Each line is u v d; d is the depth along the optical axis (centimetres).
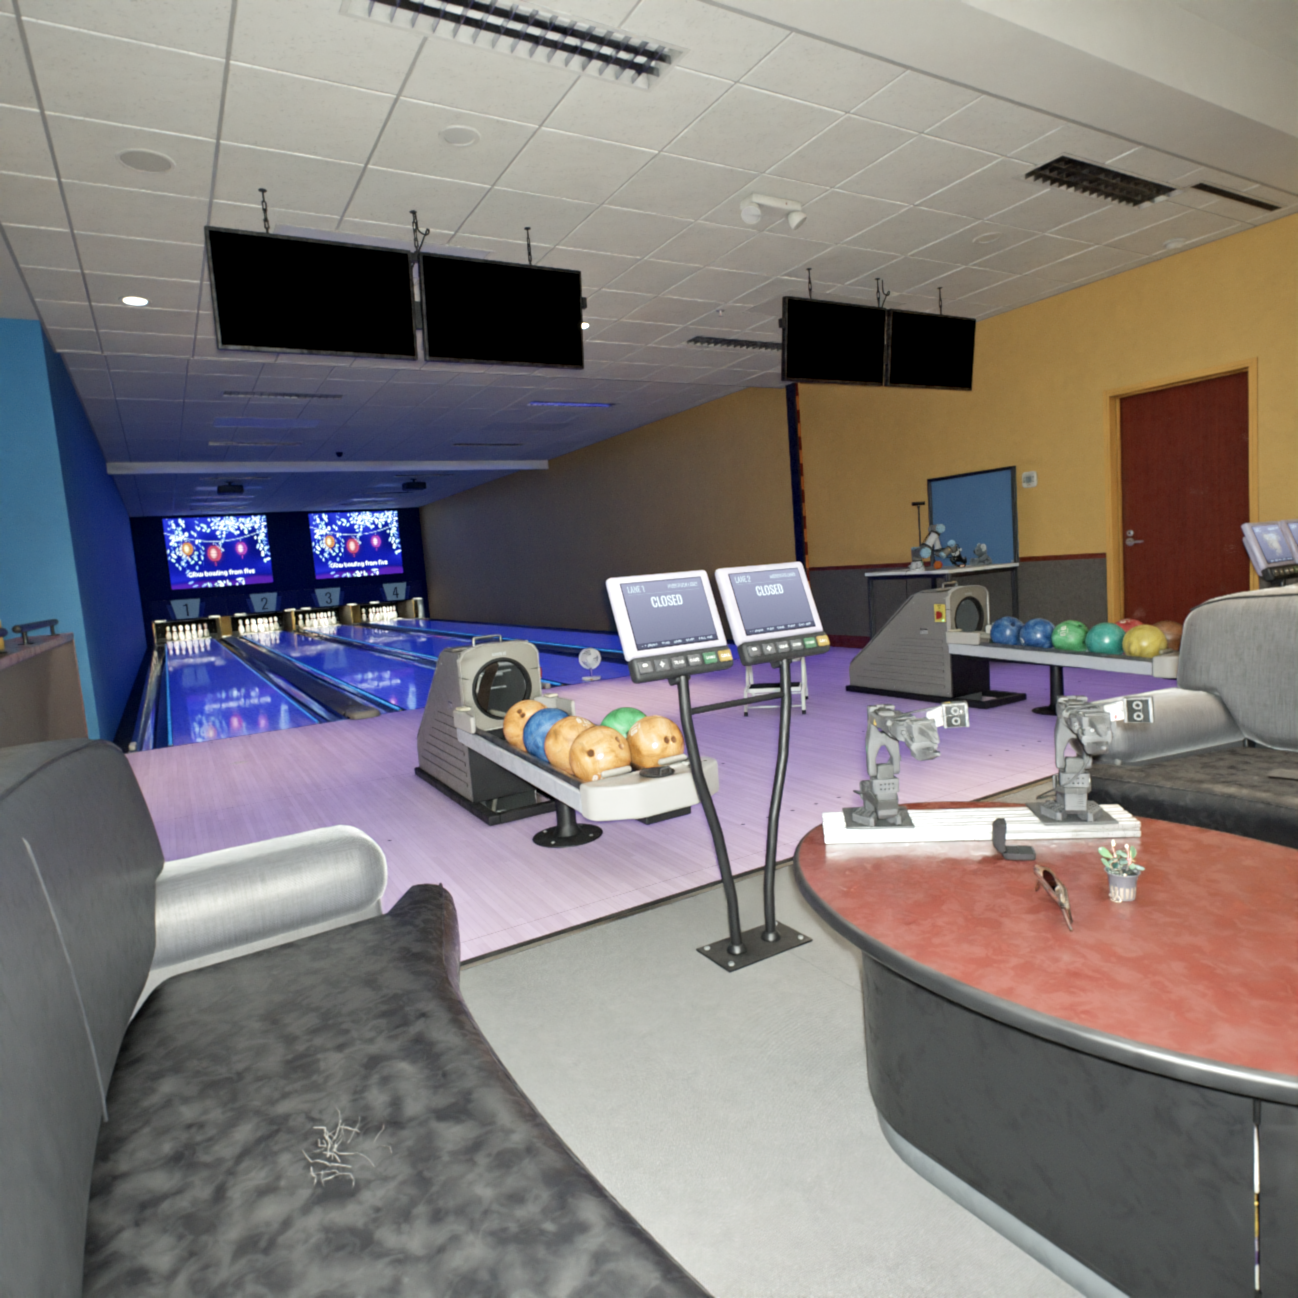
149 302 535.2
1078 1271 123.9
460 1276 83.3
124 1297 83.9
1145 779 230.0
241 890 164.6
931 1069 142.4
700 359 807.9
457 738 409.6
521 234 475.6
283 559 2202.9
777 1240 138.0
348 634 1928.4
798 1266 132.7
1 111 320.5
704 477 1140.7
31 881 99.3
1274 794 206.8
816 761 445.5
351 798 443.4
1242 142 429.4
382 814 408.2
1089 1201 119.6
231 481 1531.4
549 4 283.9
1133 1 351.6
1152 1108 110.0
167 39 286.6
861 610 912.8
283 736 647.7
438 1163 99.7
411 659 1215.0
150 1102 115.3
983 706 545.5
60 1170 79.5
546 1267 83.3
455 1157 100.4
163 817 434.3
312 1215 93.2
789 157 407.6
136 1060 126.0
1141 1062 96.8
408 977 145.6
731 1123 167.3
